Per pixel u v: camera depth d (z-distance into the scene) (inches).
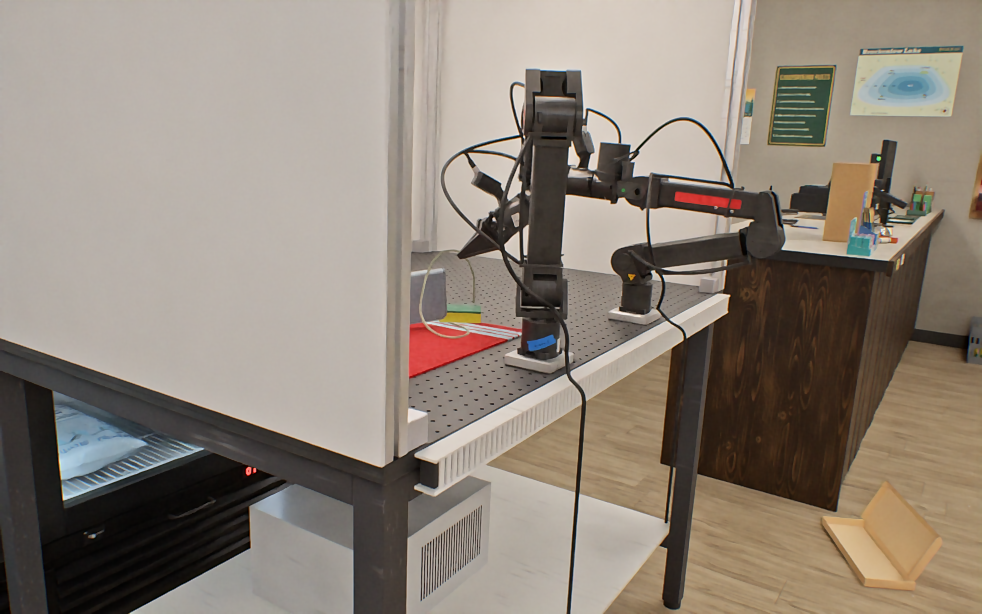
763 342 106.43
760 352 106.90
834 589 86.24
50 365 45.56
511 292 68.94
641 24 74.43
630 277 58.21
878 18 196.34
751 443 109.85
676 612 80.83
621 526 80.12
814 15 204.56
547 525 79.73
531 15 80.68
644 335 55.59
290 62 30.25
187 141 34.59
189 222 35.53
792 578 88.14
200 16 32.67
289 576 62.67
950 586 87.76
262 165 32.16
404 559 34.62
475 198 88.57
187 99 34.09
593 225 80.94
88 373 43.24
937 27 189.55
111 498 69.89
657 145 75.64
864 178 110.40
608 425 134.05
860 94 201.38
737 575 88.32
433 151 89.20
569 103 42.74
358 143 29.04
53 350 44.58
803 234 122.19
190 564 79.36
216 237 34.64
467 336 52.34
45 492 64.58
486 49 84.37
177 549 77.28
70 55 38.47
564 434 129.11
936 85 191.54
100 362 41.96
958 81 188.99
